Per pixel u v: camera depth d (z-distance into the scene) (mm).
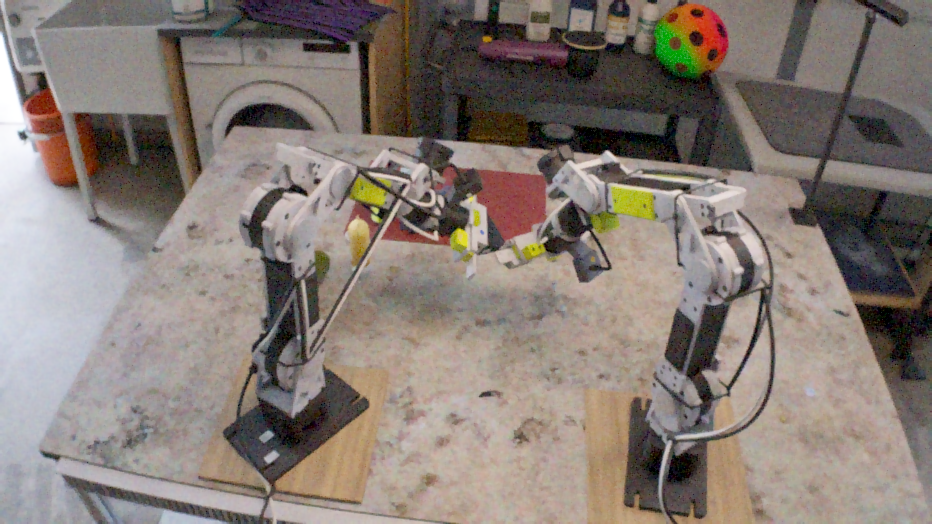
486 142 2226
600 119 2762
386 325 1271
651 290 1381
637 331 1292
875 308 2483
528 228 1508
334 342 1232
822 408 1159
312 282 918
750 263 813
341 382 1139
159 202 2757
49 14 2350
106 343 1187
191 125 2314
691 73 1915
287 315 942
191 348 1196
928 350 2314
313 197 849
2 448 1783
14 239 2525
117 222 2643
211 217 1488
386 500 996
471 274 1136
